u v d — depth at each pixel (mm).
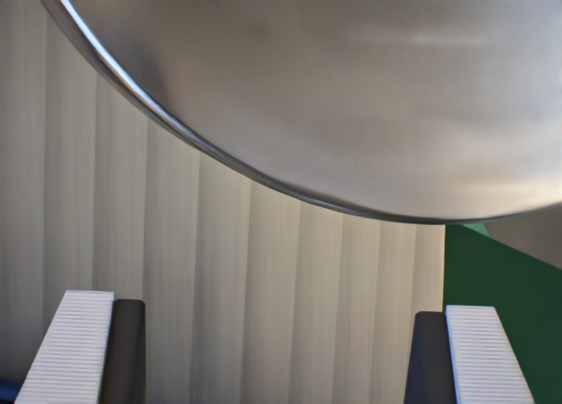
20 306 319
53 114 314
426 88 142
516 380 87
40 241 318
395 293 352
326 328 347
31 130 313
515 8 143
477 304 642
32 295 320
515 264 654
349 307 348
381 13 138
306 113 138
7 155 312
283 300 342
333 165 140
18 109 311
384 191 143
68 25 133
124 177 322
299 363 346
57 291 322
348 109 140
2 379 318
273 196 336
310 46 137
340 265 345
